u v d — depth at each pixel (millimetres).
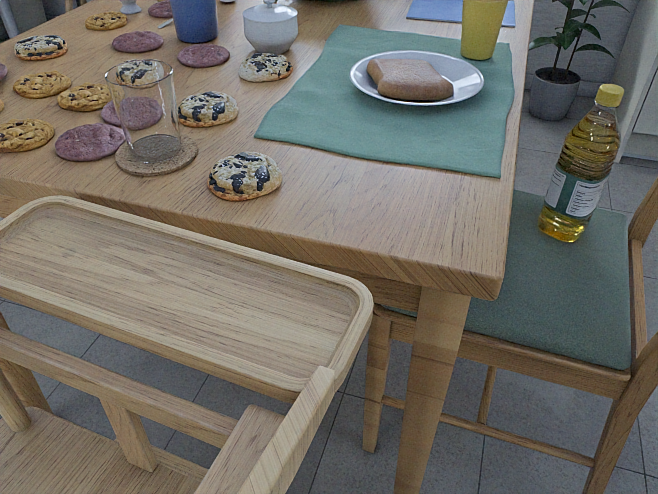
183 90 830
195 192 624
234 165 635
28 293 491
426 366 666
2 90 827
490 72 870
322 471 1156
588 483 993
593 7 2117
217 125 746
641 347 856
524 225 1029
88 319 473
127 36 962
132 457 560
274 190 627
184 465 821
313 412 392
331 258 567
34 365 508
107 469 571
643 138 2079
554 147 2188
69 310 477
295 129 731
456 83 832
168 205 604
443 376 668
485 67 888
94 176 648
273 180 623
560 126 2322
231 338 468
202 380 1330
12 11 2654
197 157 682
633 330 892
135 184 636
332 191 626
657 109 1940
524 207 1073
